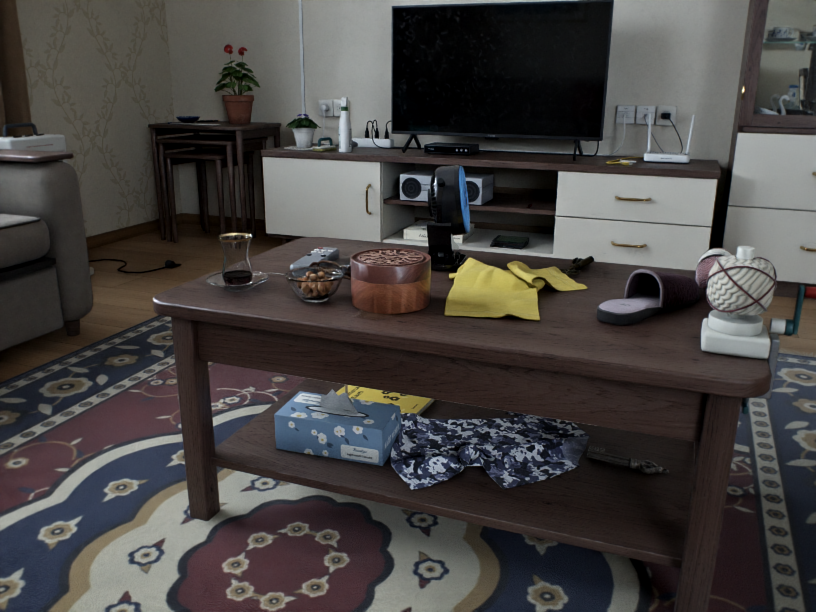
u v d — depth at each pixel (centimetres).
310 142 350.6
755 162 277.5
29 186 221.6
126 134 379.6
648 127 316.7
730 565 127.7
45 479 153.9
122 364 216.3
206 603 117.8
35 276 218.6
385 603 118.1
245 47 385.0
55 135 293.9
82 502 145.6
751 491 151.1
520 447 139.6
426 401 160.3
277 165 341.3
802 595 120.1
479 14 311.0
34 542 132.8
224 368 214.0
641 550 111.6
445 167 147.4
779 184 276.6
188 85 404.0
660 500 125.0
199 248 367.0
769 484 153.7
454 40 317.9
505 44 310.6
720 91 310.3
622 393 104.7
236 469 136.9
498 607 117.3
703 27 305.9
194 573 125.0
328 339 114.4
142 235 396.8
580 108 306.9
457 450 141.2
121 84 372.1
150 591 120.4
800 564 128.0
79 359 219.9
